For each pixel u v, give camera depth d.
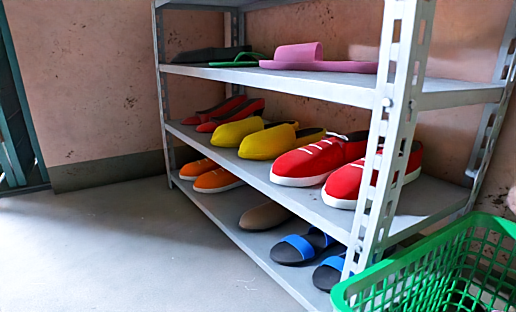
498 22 0.477
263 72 0.573
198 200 0.988
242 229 0.823
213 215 0.900
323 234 0.779
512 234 0.483
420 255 0.443
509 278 0.552
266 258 0.711
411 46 0.297
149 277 0.735
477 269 0.535
